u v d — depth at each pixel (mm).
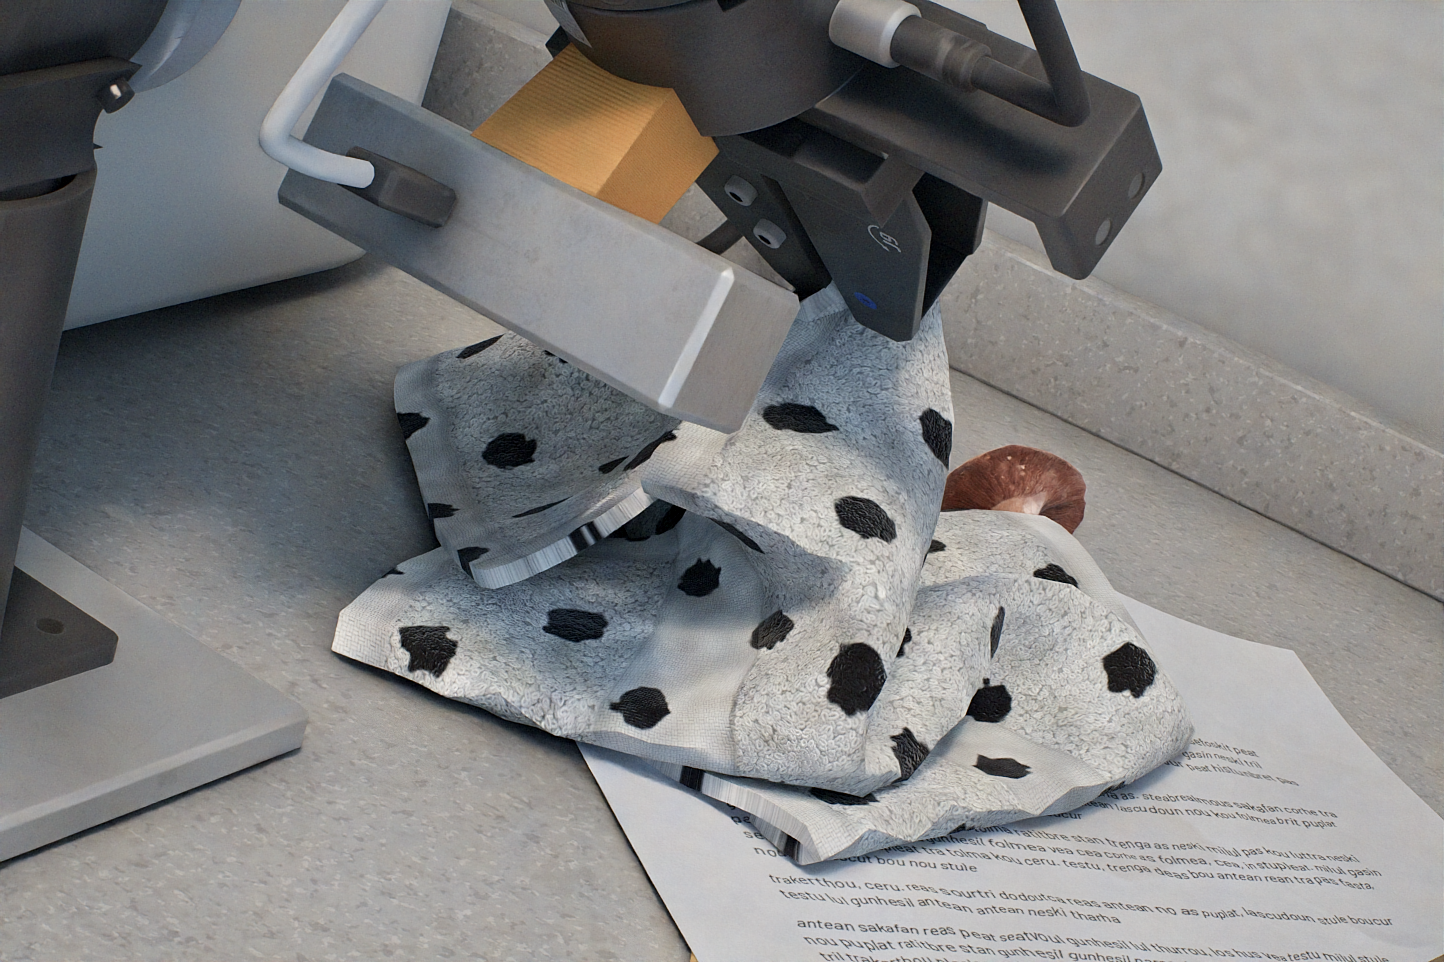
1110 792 552
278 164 646
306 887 444
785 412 521
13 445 426
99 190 587
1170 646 635
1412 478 750
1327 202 776
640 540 565
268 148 407
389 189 427
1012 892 513
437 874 460
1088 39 800
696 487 497
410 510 595
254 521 566
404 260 445
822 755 489
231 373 635
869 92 447
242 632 519
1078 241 433
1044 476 656
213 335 654
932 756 539
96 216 590
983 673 540
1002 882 516
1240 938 523
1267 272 789
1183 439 780
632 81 443
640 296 422
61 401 590
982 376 805
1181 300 803
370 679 518
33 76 397
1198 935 519
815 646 496
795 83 442
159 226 614
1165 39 789
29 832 420
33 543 503
